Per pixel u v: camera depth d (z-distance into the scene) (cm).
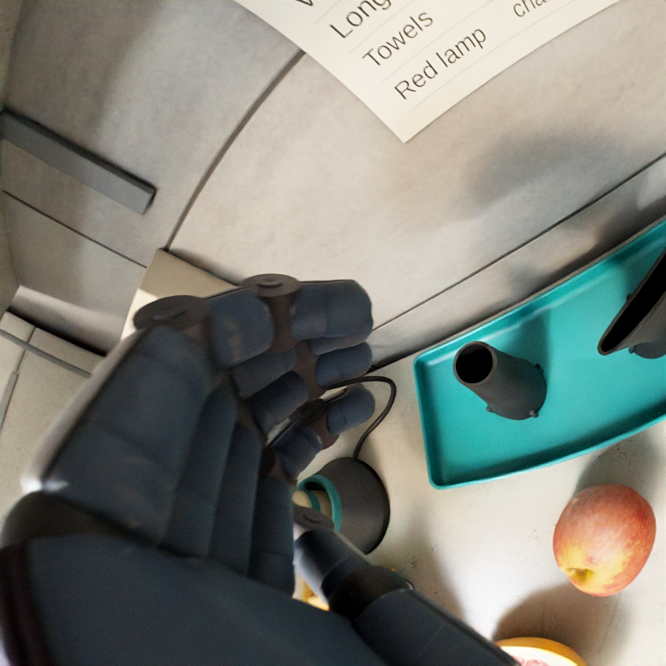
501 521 16.6
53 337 25.7
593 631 6.4
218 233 18.2
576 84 9.9
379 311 26.3
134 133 11.7
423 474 23.6
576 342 18.3
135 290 22.2
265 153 14.0
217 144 13.2
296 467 6.9
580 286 19.2
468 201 16.9
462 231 19.0
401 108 12.1
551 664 5.1
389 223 18.3
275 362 5.8
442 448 23.2
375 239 19.4
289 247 19.6
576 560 8.2
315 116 12.6
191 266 19.8
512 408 16.6
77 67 7.7
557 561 9.6
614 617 6.1
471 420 22.5
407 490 23.9
